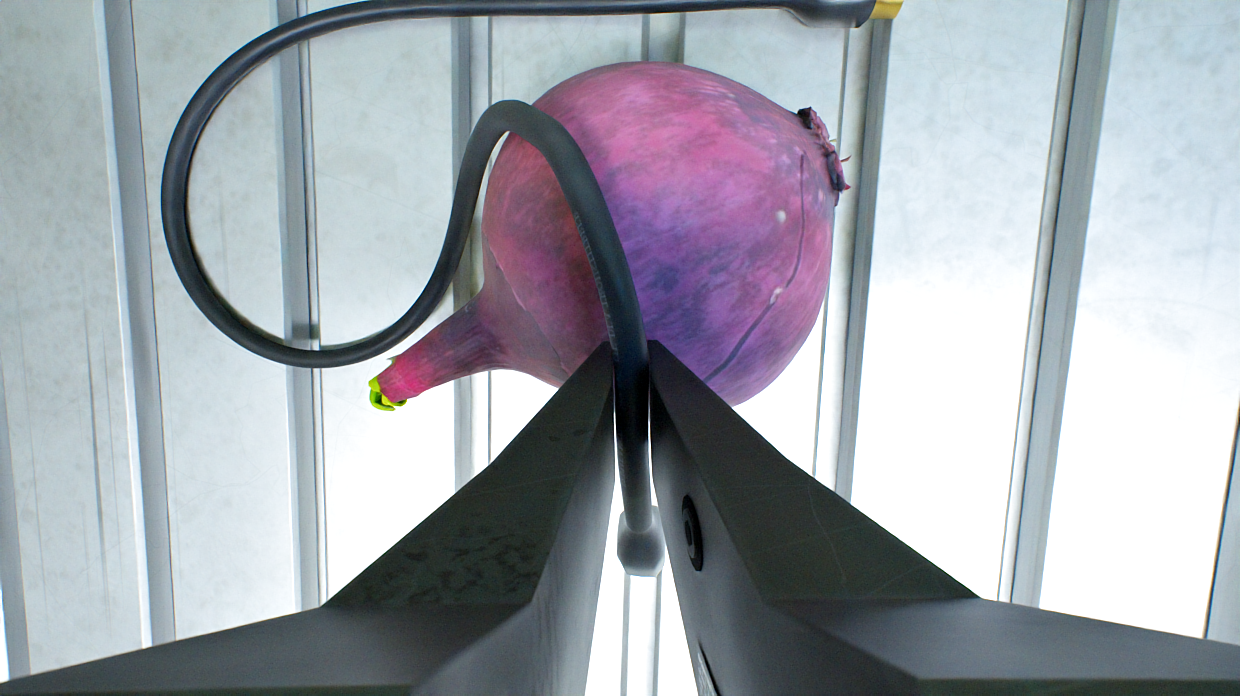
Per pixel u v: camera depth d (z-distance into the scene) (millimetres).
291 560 194
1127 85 154
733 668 61
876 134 162
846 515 59
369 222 178
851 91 172
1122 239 159
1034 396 177
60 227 188
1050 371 169
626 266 91
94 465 197
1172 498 165
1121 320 161
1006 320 164
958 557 173
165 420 193
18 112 185
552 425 76
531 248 108
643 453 101
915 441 170
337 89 174
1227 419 161
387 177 176
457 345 134
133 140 190
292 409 189
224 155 180
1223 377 160
